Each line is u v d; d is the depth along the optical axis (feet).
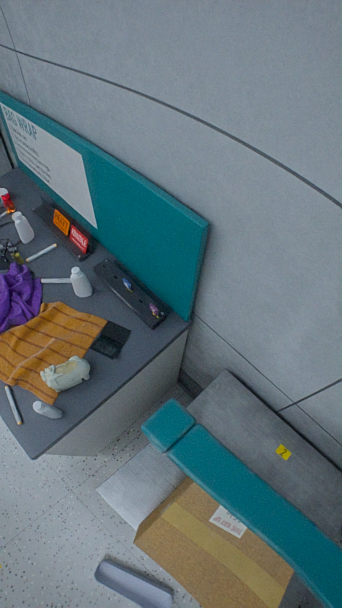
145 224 2.387
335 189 1.154
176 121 1.595
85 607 3.583
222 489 1.246
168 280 2.729
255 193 1.534
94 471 4.759
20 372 2.647
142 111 1.733
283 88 1.016
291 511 1.173
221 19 0.965
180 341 3.408
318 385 2.165
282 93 1.036
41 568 3.807
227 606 1.593
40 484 4.549
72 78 1.989
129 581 3.768
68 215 3.739
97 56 1.631
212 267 2.313
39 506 4.335
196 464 1.310
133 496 2.527
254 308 2.224
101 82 1.797
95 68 1.731
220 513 1.939
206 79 1.249
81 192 2.961
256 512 1.180
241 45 0.997
